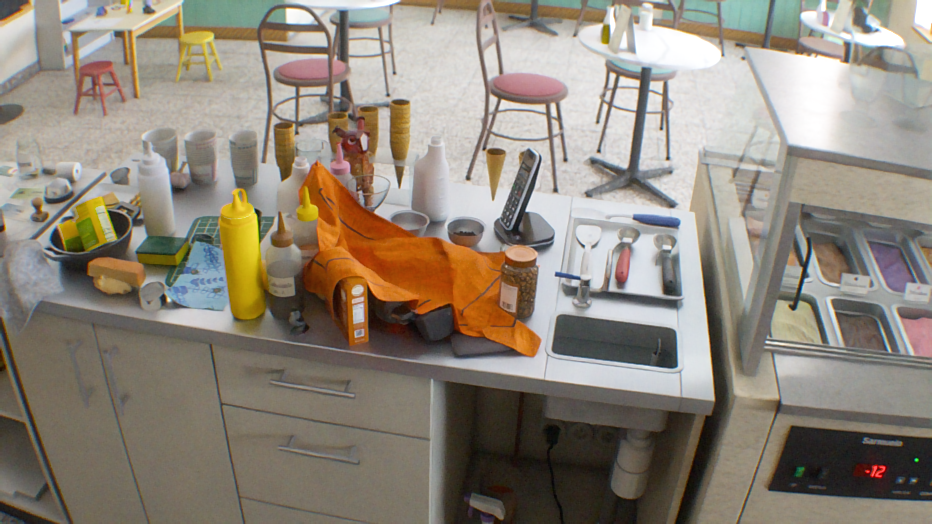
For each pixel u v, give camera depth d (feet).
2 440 7.400
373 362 4.947
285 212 5.765
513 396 7.610
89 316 5.176
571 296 5.548
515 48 20.216
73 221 5.546
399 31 21.103
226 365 5.278
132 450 5.917
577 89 17.867
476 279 5.552
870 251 6.846
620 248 6.104
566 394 4.837
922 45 18.499
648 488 6.766
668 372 4.897
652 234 6.302
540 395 7.555
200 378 5.382
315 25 12.477
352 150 6.010
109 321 5.163
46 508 6.809
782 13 21.775
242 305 5.079
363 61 18.885
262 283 5.127
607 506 6.990
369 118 6.250
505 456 7.986
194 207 6.365
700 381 4.841
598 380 4.817
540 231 6.129
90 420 5.842
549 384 4.819
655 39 12.895
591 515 7.375
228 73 18.029
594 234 6.228
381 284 5.131
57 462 6.223
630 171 13.778
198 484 5.964
